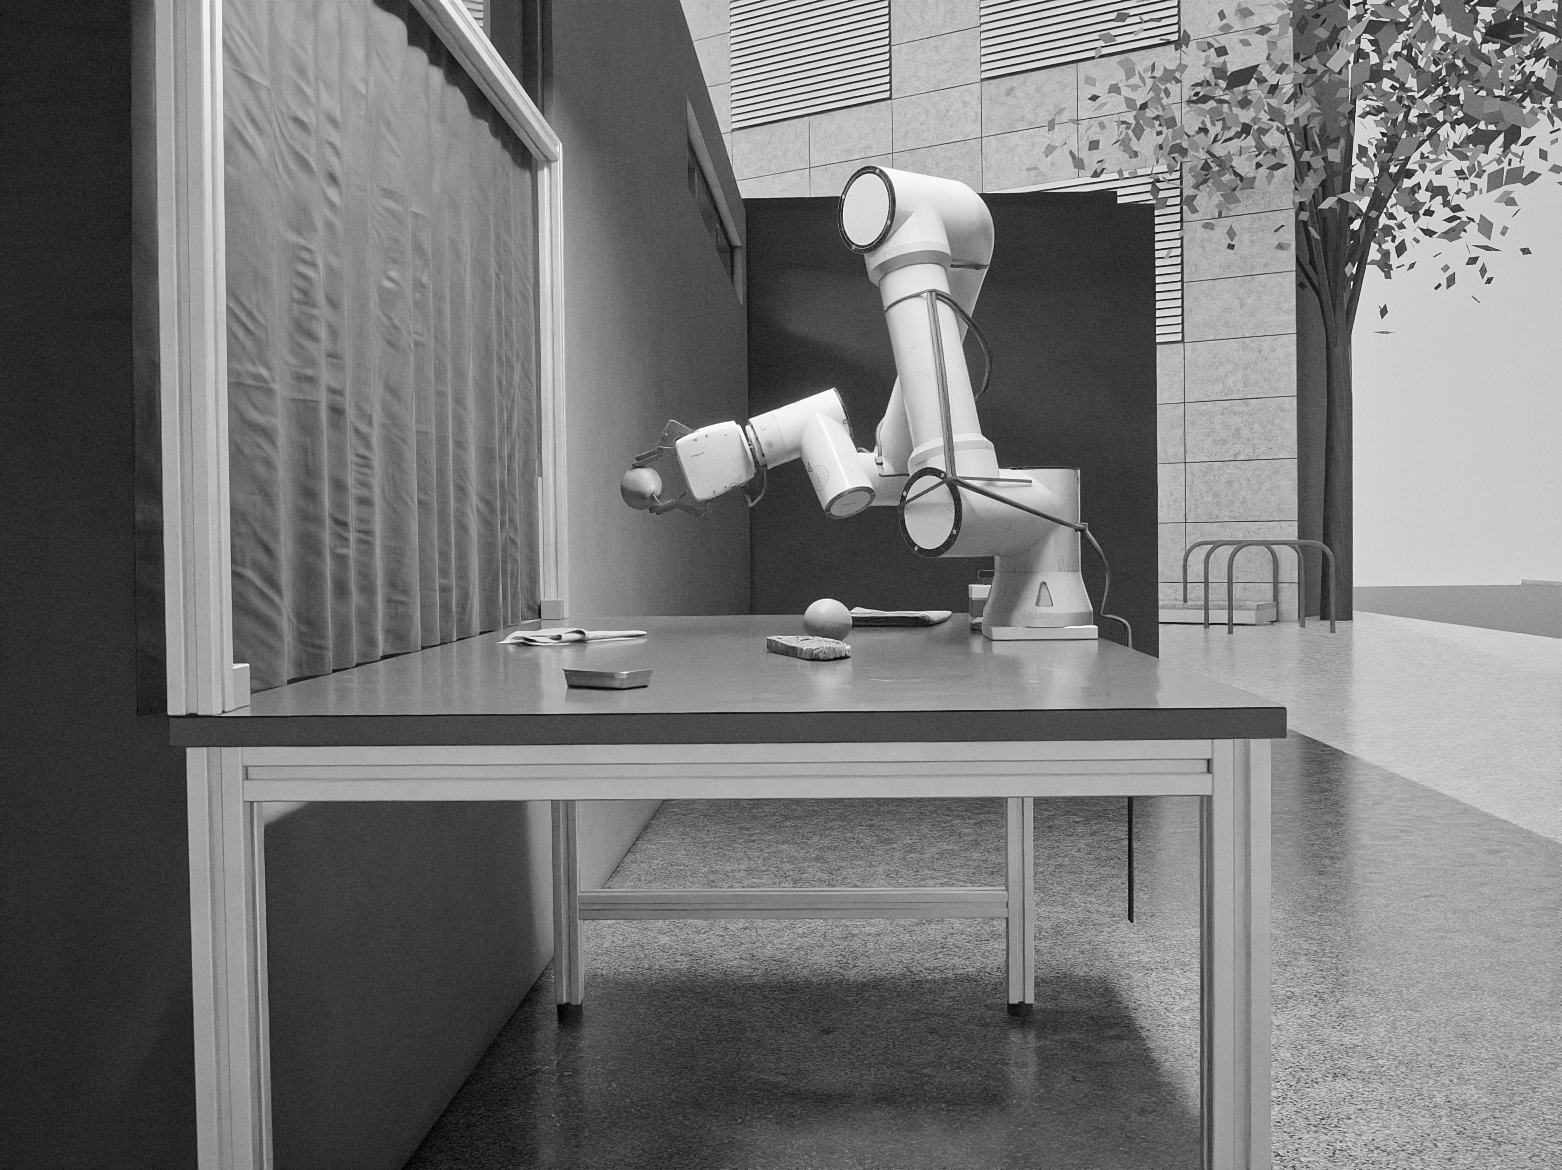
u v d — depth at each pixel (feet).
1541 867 12.756
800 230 31.790
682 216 19.352
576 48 11.740
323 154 5.428
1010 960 8.990
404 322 6.319
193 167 3.961
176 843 5.143
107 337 5.112
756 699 4.250
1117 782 3.943
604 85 13.110
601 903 9.072
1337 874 12.639
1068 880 12.585
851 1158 6.956
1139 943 10.590
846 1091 7.813
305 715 3.993
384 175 6.179
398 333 6.273
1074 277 31.586
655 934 11.022
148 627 4.036
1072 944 10.593
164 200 3.966
